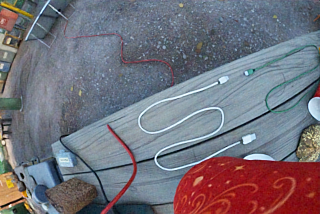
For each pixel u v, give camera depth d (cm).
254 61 24.3
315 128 17.2
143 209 26.2
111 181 32.7
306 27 70.8
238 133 25.3
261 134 23.9
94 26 133.3
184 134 28.0
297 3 70.2
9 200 163.5
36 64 174.3
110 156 32.5
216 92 26.5
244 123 26.4
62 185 29.2
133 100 118.4
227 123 25.9
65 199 23.0
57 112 147.7
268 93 23.3
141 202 30.5
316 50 18.0
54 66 153.2
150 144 29.8
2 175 192.9
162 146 29.2
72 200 23.8
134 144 30.8
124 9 123.3
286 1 76.1
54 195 22.8
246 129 24.8
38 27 131.3
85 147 34.8
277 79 22.8
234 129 26.0
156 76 113.1
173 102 28.7
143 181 30.3
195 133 27.5
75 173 38.5
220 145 26.2
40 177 42.1
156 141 29.5
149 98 30.0
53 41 158.3
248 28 93.2
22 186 55.3
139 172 30.5
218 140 26.3
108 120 32.6
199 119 27.3
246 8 92.3
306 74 20.0
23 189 54.3
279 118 22.7
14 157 249.7
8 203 163.5
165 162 29.0
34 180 44.2
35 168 43.3
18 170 62.9
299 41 20.1
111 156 32.4
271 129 23.2
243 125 25.4
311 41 18.4
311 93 19.6
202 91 27.2
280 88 22.6
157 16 113.8
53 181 38.6
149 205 28.3
